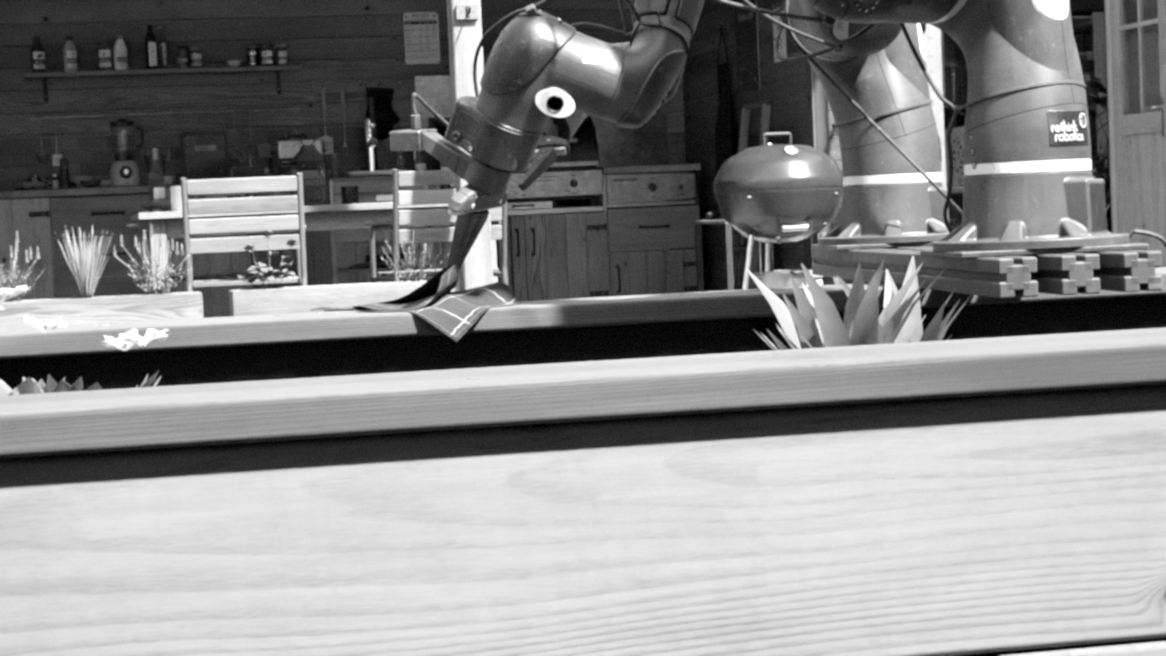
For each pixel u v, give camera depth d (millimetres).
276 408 1501
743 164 10462
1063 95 2569
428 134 2839
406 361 2842
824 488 1598
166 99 13694
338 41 13898
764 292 1952
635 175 13640
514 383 1536
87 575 1494
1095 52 14370
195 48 13622
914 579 1614
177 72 13535
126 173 13361
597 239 13600
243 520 1514
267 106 13821
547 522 1557
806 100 12087
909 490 1611
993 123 2576
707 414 1581
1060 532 1636
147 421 1484
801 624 1598
